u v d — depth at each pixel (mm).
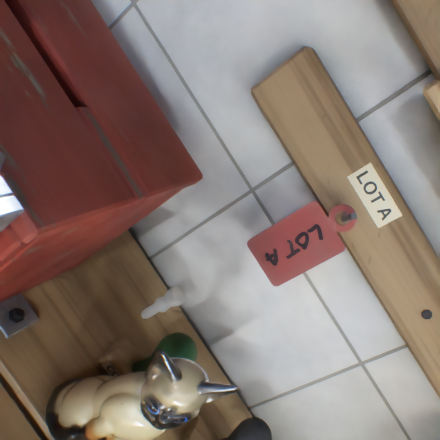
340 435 487
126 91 310
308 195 419
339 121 368
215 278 480
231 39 400
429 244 382
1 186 189
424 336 398
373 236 387
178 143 334
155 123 321
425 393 440
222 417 469
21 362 328
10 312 334
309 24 375
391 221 378
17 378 320
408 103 369
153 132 313
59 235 238
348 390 468
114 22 431
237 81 409
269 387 499
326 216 368
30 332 344
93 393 317
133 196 263
